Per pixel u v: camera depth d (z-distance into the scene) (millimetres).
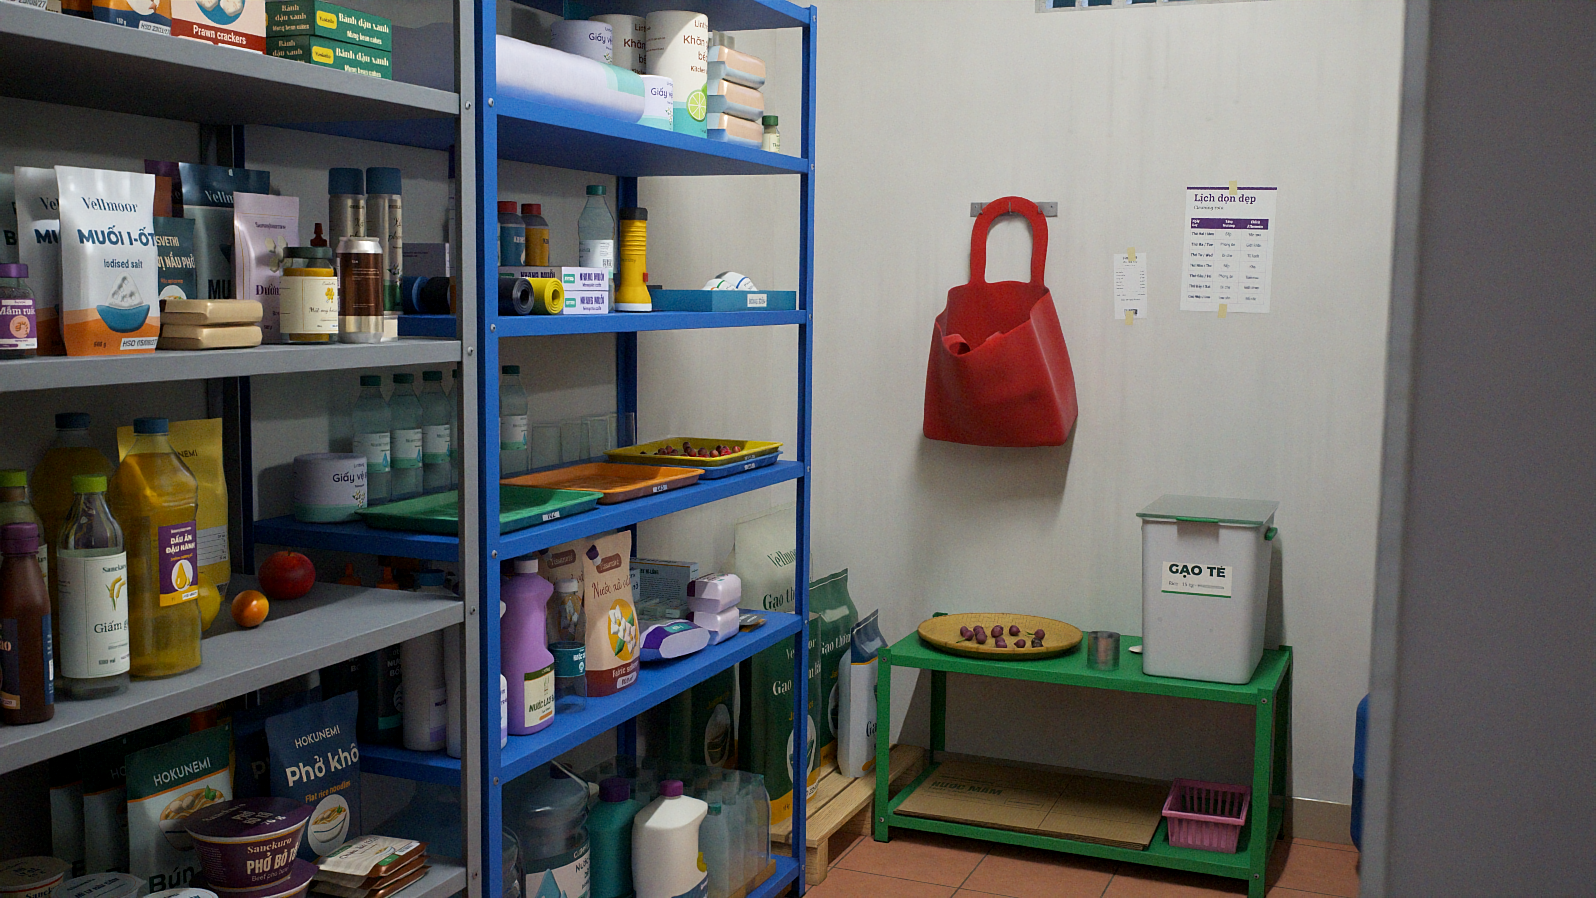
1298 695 3746
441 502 2527
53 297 1589
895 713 4149
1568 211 350
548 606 2666
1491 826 368
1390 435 365
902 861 3581
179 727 2047
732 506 4005
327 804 2129
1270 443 3719
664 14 2772
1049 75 3841
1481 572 363
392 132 2439
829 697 3899
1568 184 349
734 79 2940
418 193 2726
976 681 4054
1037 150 3869
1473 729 367
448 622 2110
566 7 2866
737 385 3996
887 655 3654
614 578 2690
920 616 4097
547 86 2337
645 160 2926
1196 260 3745
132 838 1900
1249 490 3747
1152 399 3816
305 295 1888
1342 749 3718
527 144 2619
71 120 2037
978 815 3644
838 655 3930
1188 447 3793
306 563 2140
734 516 4019
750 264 4032
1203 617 3412
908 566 4098
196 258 1903
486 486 2172
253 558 2343
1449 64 356
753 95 3002
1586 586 355
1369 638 3672
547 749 2365
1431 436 365
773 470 3118
